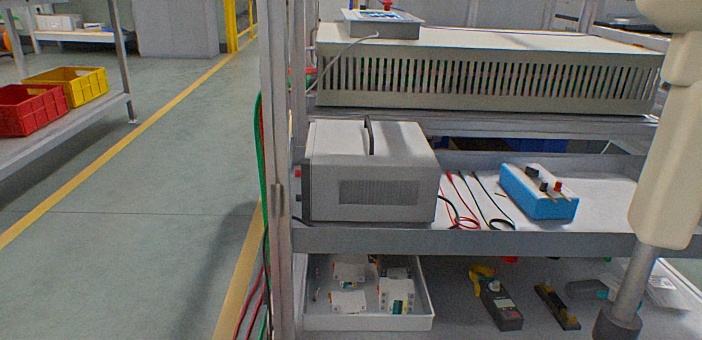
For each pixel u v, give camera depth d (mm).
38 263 1540
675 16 390
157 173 2242
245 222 1845
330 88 1231
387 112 1160
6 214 1825
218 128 2905
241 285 1477
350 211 876
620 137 1162
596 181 1132
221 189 2110
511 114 1190
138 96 3521
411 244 806
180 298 1408
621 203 1023
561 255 827
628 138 1164
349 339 891
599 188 1094
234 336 1256
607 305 566
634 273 515
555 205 926
